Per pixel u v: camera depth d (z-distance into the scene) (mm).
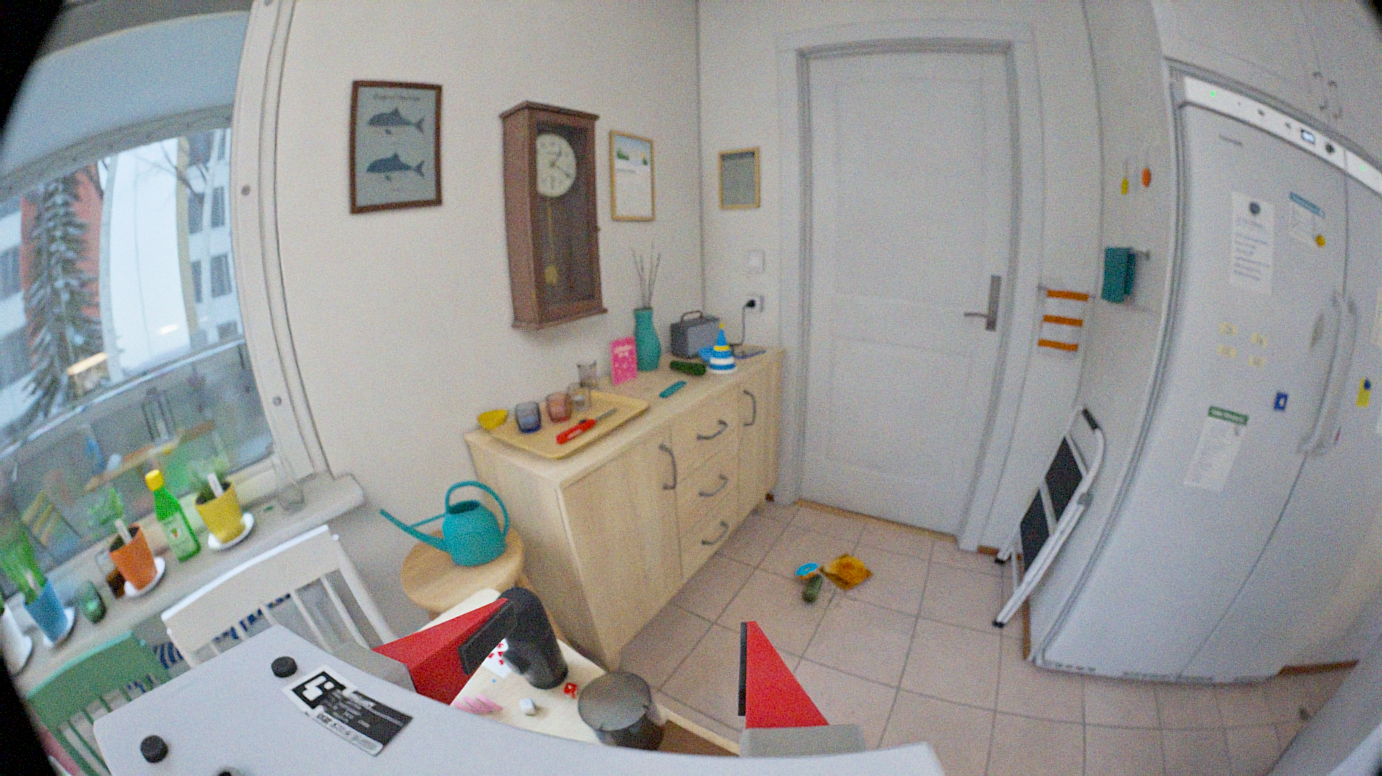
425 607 672
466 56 768
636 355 1488
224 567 397
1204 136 396
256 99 392
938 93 1227
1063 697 859
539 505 916
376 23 531
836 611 1410
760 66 1456
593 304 1230
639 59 1288
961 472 1643
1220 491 558
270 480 600
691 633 1345
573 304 1163
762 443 1757
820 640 1290
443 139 806
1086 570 874
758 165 1610
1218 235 453
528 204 962
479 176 926
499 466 970
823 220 1637
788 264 1689
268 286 564
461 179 884
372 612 542
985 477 1511
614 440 1000
